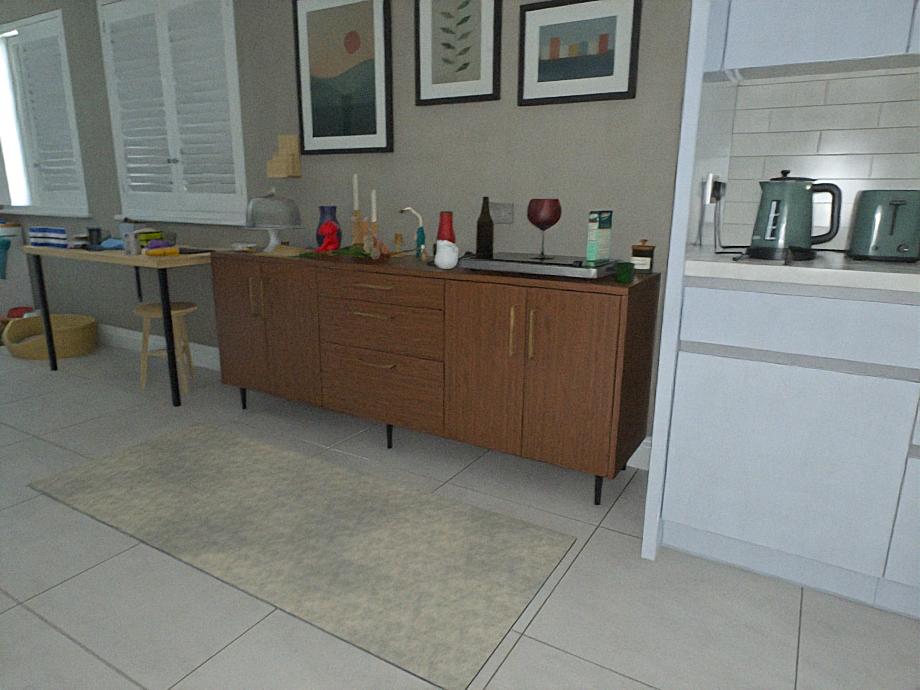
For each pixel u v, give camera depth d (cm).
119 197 394.3
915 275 139.0
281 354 278.0
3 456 252.8
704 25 148.6
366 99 277.3
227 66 321.7
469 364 226.1
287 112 306.2
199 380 356.0
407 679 138.9
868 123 186.3
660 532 188.2
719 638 152.6
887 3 152.3
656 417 175.0
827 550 162.5
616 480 236.2
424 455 257.1
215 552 186.0
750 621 158.7
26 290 472.3
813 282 149.7
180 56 339.3
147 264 293.2
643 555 186.0
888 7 152.3
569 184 239.2
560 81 230.5
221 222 343.4
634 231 230.0
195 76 336.8
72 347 401.6
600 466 207.1
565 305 201.6
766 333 159.3
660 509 182.6
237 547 188.7
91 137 396.6
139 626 155.1
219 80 326.4
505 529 200.1
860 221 166.0
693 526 180.1
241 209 338.6
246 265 277.8
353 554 185.6
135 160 379.3
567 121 234.5
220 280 289.4
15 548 188.2
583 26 221.8
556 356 207.1
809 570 171.1
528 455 221.0
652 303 220.6
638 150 223.3
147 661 143.6
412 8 258.6
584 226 239.6
